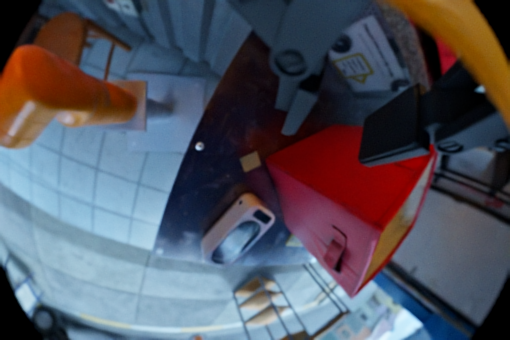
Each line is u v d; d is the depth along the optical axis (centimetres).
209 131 29.5
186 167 29.8
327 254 21.6
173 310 139.9
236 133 31.8
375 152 6.1
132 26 51.1
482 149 37.1
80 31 24.2
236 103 29.8
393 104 5.4
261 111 32.4
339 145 28.9
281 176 30.5
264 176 38.2
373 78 33.7
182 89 82.6
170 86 79.2
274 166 31.7
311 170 24.7
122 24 53.8
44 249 59.4
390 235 30.7
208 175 32.3
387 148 5.3
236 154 33.4
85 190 73.3
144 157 86.5
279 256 52.6
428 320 102.8
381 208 13.4
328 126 41.8
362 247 14.7
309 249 35.0
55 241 65.4
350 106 43.3
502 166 28.3
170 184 98.9
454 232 59.7
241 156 34.0
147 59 68.9
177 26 51.2
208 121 28.7
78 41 25.5
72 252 74.8
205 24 43.6
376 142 6.2
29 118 5.4
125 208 89.4
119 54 60.5
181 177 30.0
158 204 99.2
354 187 17.6
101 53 54.9
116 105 21.9
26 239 47.2
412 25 12.7
